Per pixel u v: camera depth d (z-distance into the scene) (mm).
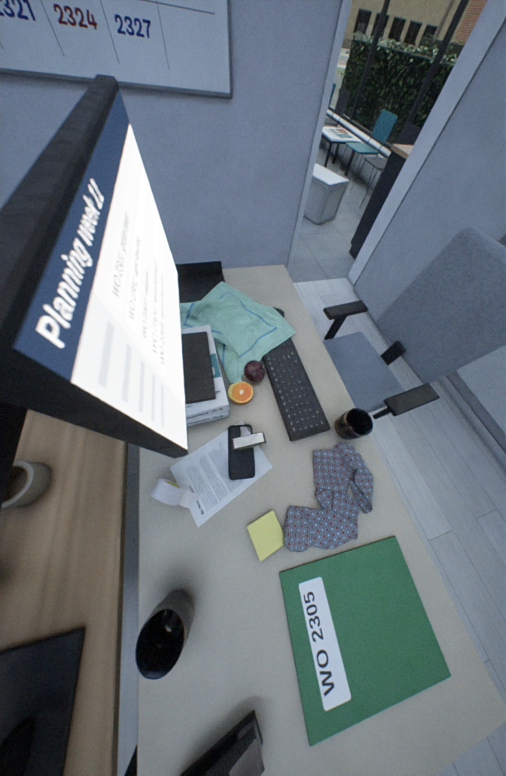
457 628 444
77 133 183
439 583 478
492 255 670
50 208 126
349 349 1111
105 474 516
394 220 1578
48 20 655
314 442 608
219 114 919
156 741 341
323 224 2803
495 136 993
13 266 97
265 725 359
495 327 698
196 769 328
